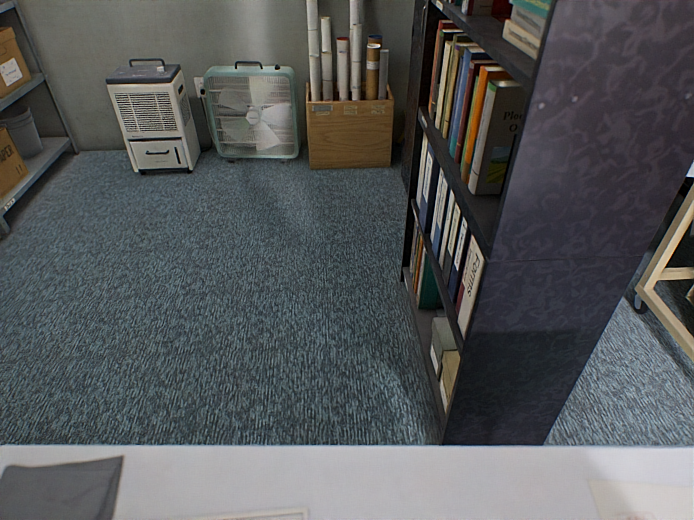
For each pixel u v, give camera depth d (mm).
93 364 1649
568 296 970
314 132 2637
